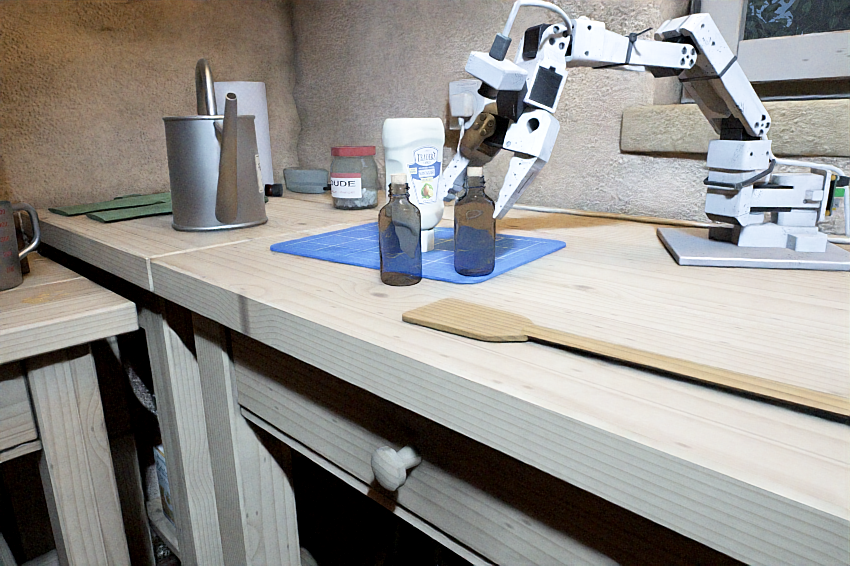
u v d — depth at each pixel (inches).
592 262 24.36
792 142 29.59
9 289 31.22
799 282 20.88
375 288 21.30
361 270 23.91
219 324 25.27
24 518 43.35
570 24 19.27
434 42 44.87
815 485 9.56
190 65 50.64
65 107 44.90
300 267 24.61
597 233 30.30
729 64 21.88
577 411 12.13
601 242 28.16
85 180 46.83
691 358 14.63
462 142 21.20
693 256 23.41
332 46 52.87
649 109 34.28
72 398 28.32
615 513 13.33
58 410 27.97
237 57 53.91
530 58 21.32
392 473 16.89
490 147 22.30
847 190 24.24
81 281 32.51
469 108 40.76
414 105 47.50
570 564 14.57
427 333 16.72
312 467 56.46
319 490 52.92
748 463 10.20
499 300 19.60
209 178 32.32
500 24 40.59
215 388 26.90
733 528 10.19
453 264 23.92
